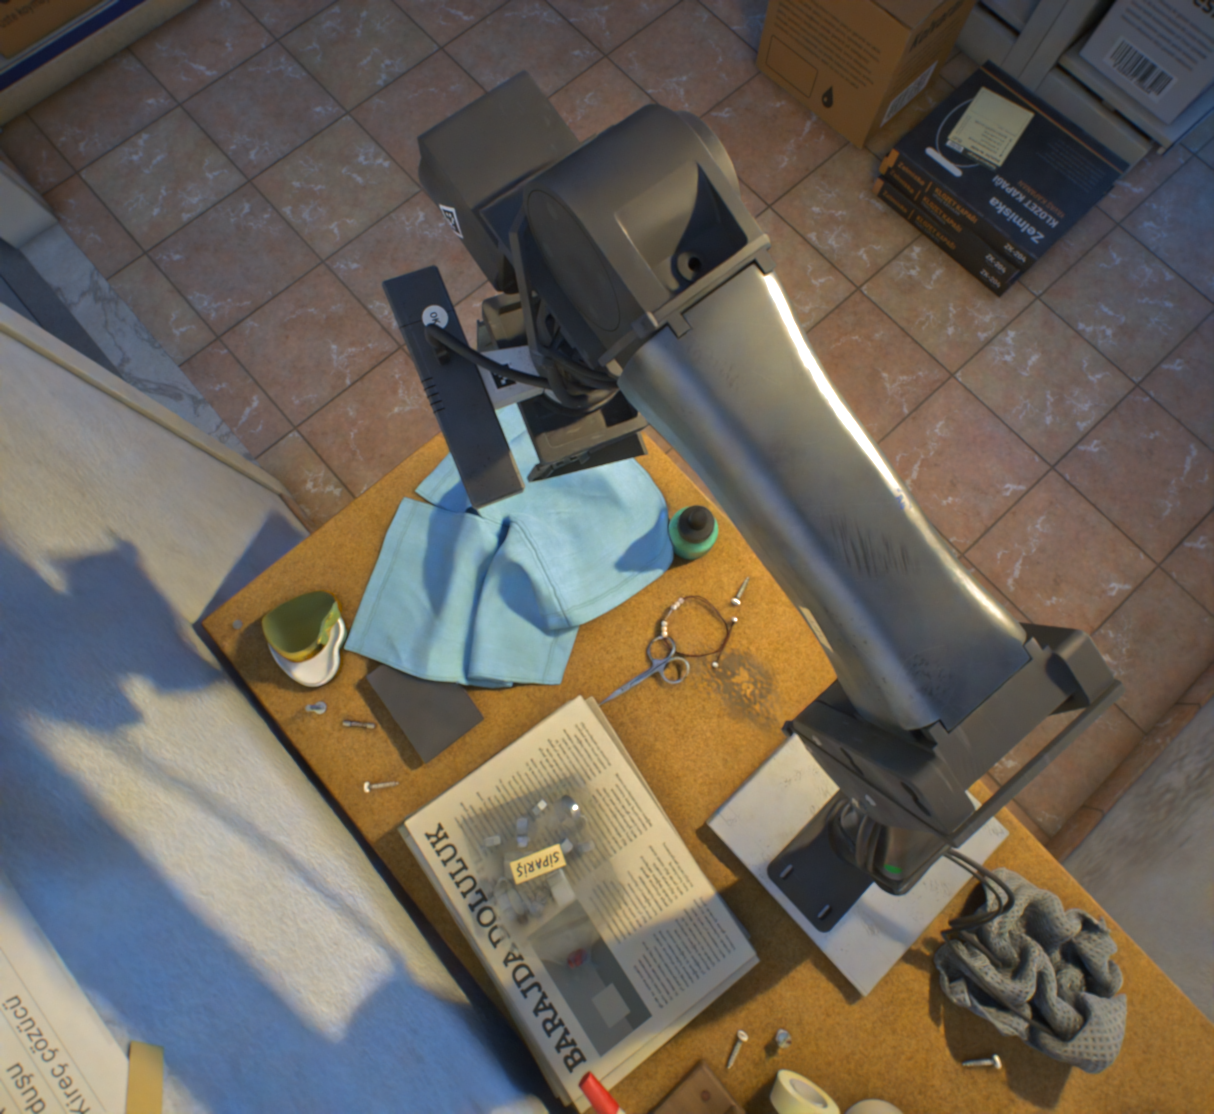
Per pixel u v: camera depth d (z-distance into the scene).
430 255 1.774
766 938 0.629
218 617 0.691
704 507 0.652
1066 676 0.239
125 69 1.896
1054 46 1.732
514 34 1.925
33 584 0.527
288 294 1.749
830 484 0.228
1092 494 1.642
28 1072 0.277
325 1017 0.446
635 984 0.590
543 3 1.949
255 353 1.714
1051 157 1.661
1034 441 1.670
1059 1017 0.576
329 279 1.758
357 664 0.681
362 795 0.655
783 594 0.697
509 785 0.624
